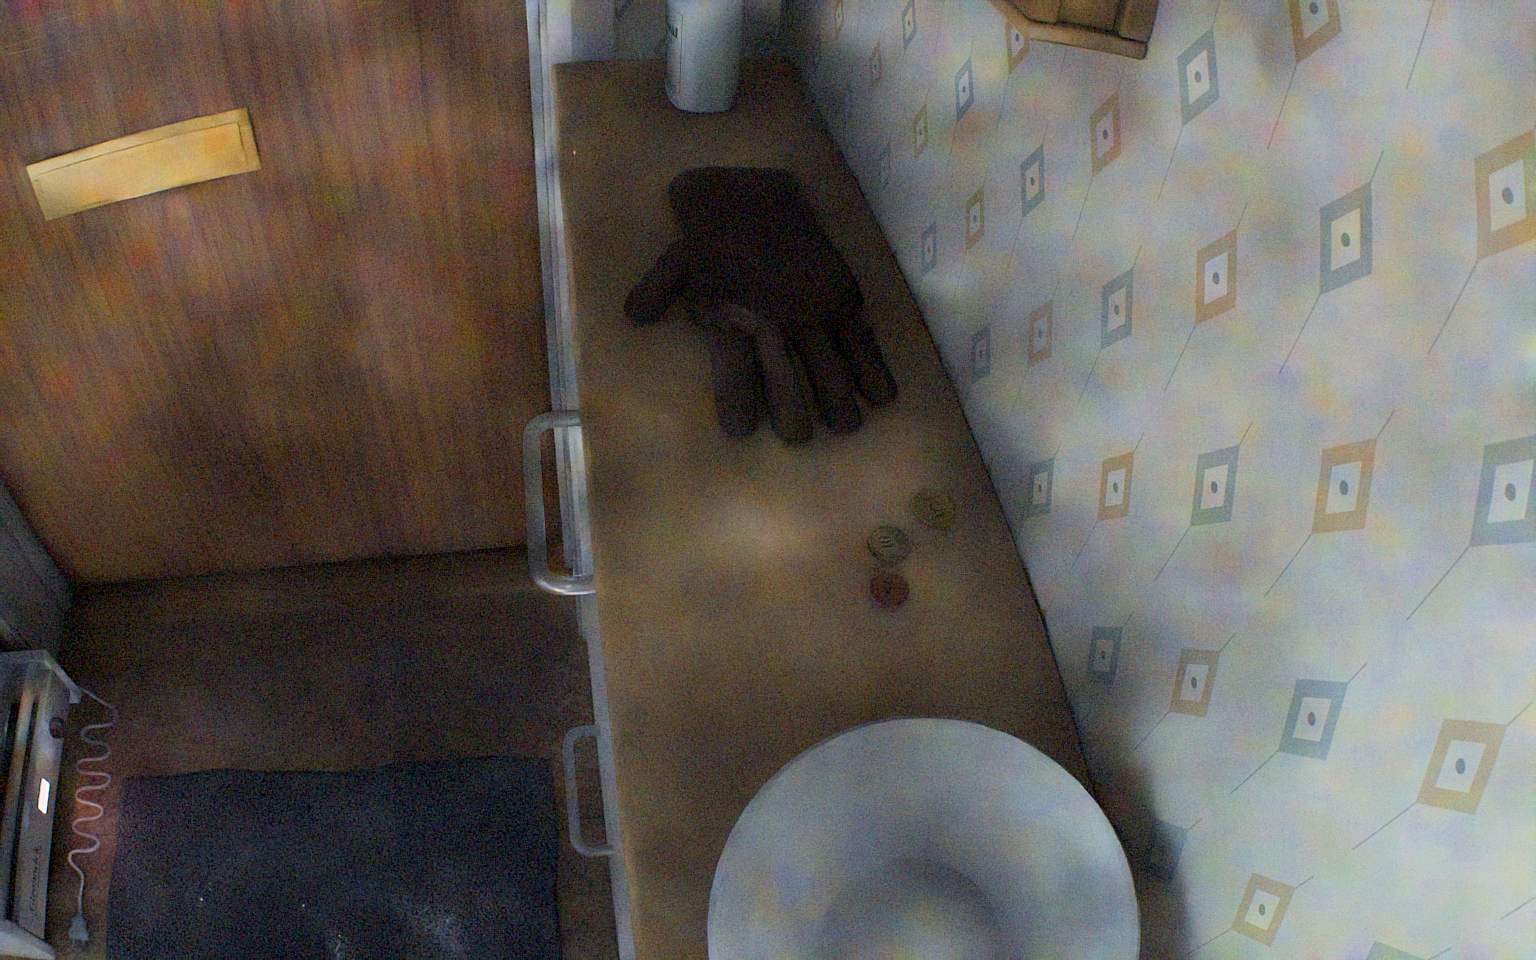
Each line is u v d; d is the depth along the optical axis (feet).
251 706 4.885
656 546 1.498
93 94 2.815
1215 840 0.971
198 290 3.704
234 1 2.669
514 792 4.639
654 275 1.790
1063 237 1.223
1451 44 0.428
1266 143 0.738
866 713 1.346
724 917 1.047
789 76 2.375
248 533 5.053
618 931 3.384
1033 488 1.439
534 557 1.763
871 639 1.412
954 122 1.510
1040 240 1.293
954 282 1.643
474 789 4.643
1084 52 1.041
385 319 4.019
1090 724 1.299
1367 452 0.684
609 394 1.673
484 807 4.598
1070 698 1.361
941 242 1.672
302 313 3.915
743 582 1.464
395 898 4.328
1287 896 0.818
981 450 1.627
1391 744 0.666
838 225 1.970
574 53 2.517
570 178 2.053
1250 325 0.842
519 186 3.561
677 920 1.183
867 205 2.023
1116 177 1.049
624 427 1.630
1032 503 1.448
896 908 1.166
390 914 4.286
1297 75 0.653
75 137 2.944
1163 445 1.056
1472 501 0.546
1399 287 0.598
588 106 2.249
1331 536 0.753
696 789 1.283
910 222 1.810
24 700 4.307
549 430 4.714
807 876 1.168
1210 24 0.763
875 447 1.617
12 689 4.374
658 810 1.266
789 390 1.620
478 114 3.265
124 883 4.258
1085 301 1.196
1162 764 1.100
